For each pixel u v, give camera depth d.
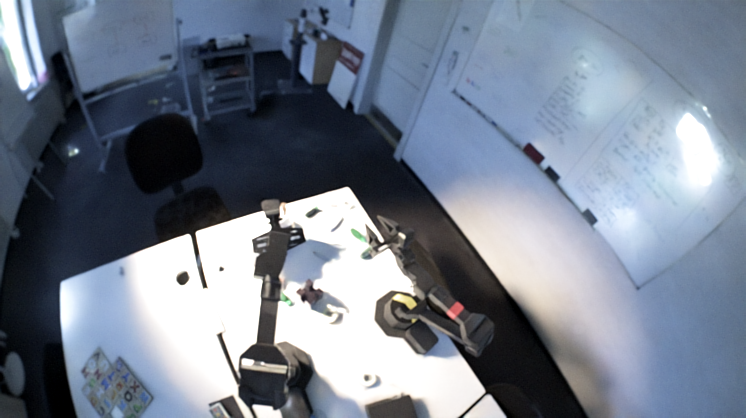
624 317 1.026
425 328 0.906
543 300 1.629
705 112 0.415
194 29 3.060
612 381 1.050
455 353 0.912
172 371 0.613
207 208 1.333
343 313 0.940
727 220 0.384
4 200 0.774
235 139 2.463
